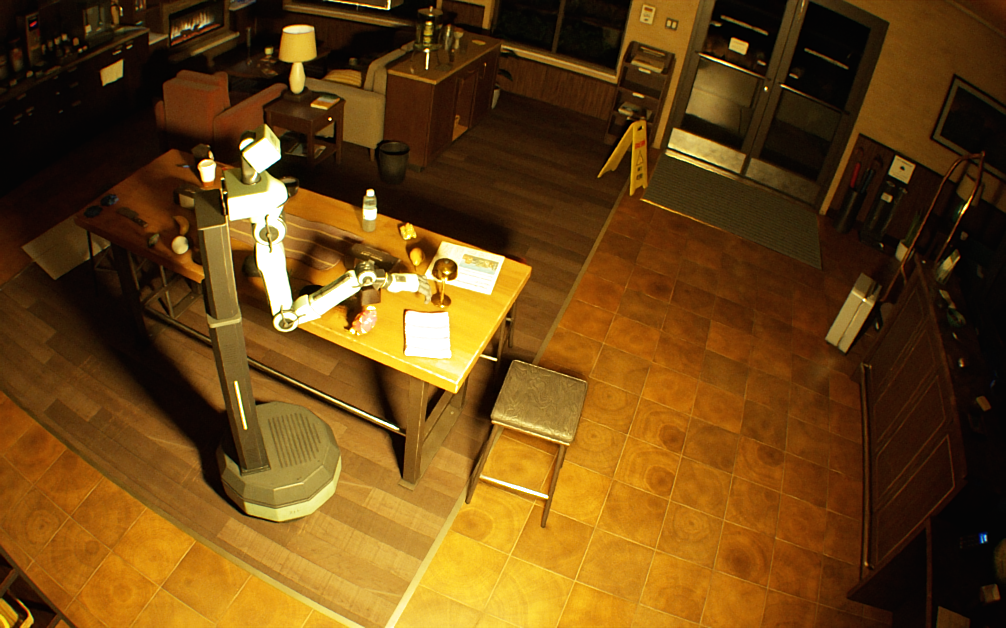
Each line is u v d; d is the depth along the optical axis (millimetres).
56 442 2833
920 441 2698
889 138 5066
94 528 2541
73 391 3098
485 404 3492
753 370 3973
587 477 3214
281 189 1963
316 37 6935
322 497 2802
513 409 2619
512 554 2839
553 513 3032
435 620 2548
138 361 3347
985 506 2138
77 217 2777
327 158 5232
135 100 5483
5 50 3891
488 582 2718
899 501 2688
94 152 5020
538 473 3199
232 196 1842
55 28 4609
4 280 3646
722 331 4224
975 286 2979
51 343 3319
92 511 2603
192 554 2573
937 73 4432
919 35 4316
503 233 4708
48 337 3349
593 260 4612
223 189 1860
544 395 2704
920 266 3214
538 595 2695
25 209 4282
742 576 2842
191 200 2863
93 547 2468
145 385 3230
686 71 5696
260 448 2603
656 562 2876
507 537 2904
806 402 3813
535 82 6334
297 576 2601
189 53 6159
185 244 2624
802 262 5078
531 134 6040
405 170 5010
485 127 6022
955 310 2832
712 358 4006
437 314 2544
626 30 5685
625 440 3423
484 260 2868
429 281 2726
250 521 2760
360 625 2480
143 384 3232
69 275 3782
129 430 2994
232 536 2685
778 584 2813
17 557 2301
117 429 2983
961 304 2992
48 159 4756
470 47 5322
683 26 5366
